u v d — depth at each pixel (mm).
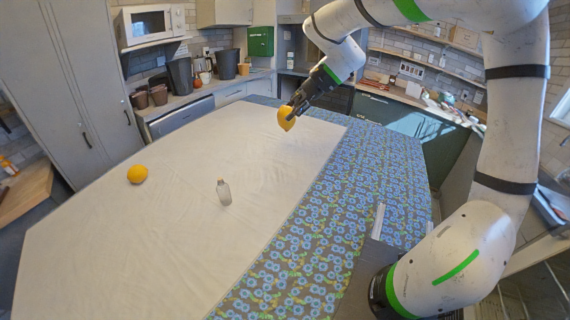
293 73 1719
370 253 360
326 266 367
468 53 1013
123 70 940
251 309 281
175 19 870
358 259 352
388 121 1473
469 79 1133
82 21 380
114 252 320
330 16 320
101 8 424
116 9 666
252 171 644
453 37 959
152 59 1134
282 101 1263
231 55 1257
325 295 307
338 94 2184
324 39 418
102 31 487
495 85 147
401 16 176
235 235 434
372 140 847
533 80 92
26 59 245
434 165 1381
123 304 221
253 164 677
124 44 701
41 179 395
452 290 110
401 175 629
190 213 479
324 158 715
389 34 1440
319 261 379
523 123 115
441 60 1173
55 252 246
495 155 162
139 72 1080
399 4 156
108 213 421
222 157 708
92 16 408
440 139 1239
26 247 212
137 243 364
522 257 279
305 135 862
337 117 1059
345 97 2154
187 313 250
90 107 589
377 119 1527
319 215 494
